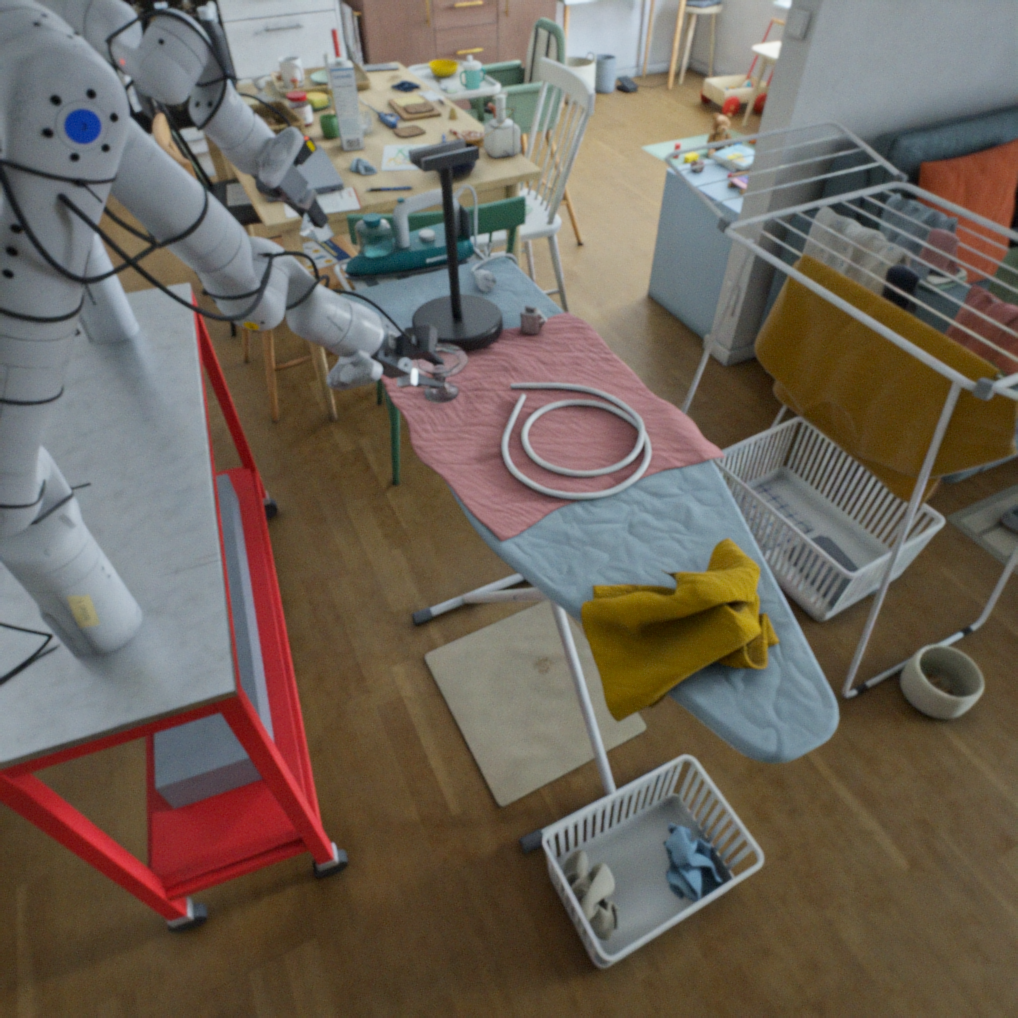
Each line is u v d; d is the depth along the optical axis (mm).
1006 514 2091
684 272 2791
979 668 1785
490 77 3081
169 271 3216
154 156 634
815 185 2293
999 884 1439
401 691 1744
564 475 1010
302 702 1724
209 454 1213
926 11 2035
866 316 1271
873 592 1930
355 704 1720
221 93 915
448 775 1597
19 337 598
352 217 1597
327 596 1945
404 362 1003
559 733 1661
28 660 917
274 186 1006
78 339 1446
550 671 1776
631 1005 1299
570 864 1432
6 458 677
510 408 1120
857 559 2027
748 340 2671
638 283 3131
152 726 886
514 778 1587
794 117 2073
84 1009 1297
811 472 2148
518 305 1337
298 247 2017
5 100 478
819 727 746
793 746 732
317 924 1391
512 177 2120
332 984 1322
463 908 1410
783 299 1487
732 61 5025
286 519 2146
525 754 1626
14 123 486
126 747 1645
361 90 2688
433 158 1030
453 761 1620
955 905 1412
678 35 4787
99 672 910
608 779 1523
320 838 1297
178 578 1016
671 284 2892
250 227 3048
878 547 2023
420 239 1454
